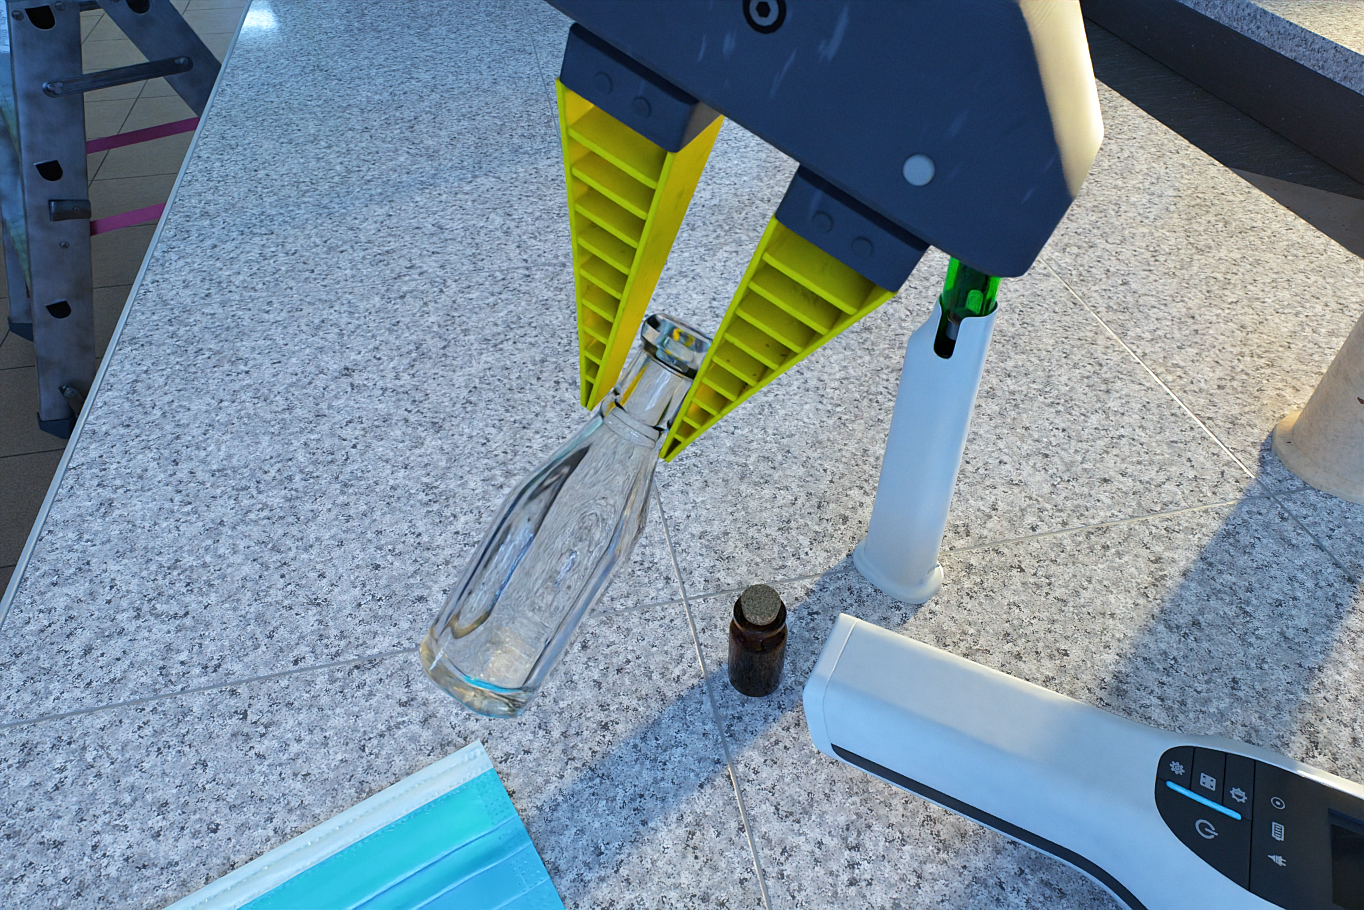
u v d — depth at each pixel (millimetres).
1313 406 459
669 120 191
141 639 395
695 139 203
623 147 208
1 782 349
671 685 377
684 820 335
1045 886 318
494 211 673
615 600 409
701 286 598
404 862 320
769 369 233
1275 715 366
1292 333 555
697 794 342
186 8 3695
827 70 160
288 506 453
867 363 536
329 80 857
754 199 684
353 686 377
